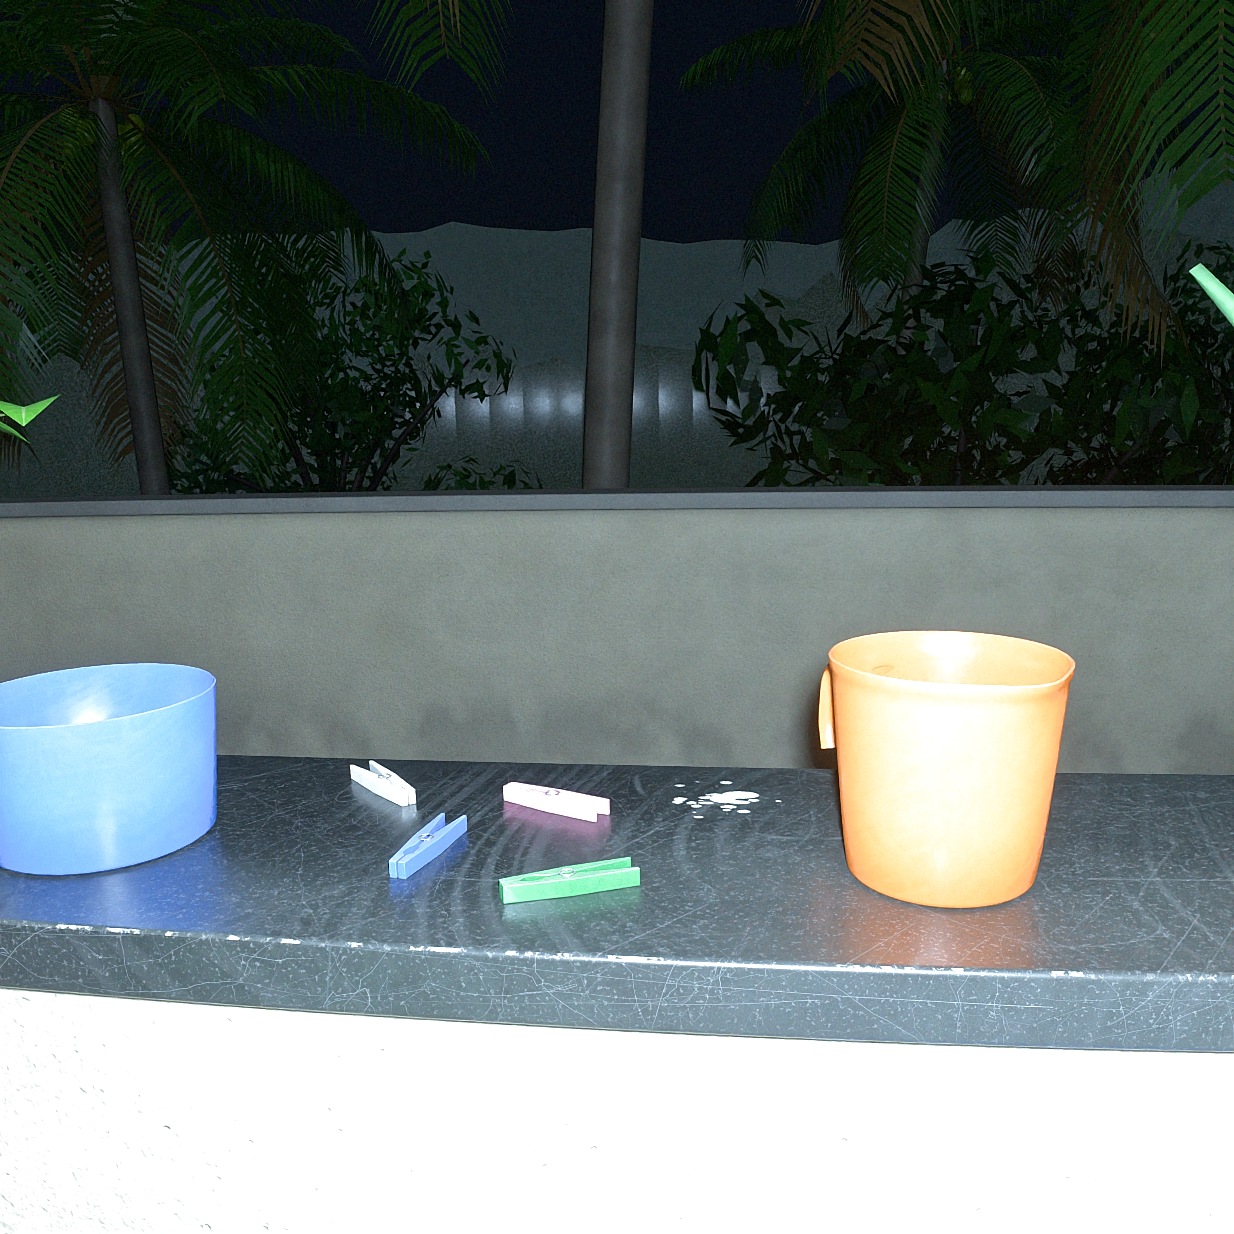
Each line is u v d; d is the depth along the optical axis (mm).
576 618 3478
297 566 3564
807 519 3324
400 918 554
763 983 504
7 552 3690
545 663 3521
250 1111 592
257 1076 586
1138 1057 520
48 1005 595
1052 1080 528
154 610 3661
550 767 781
